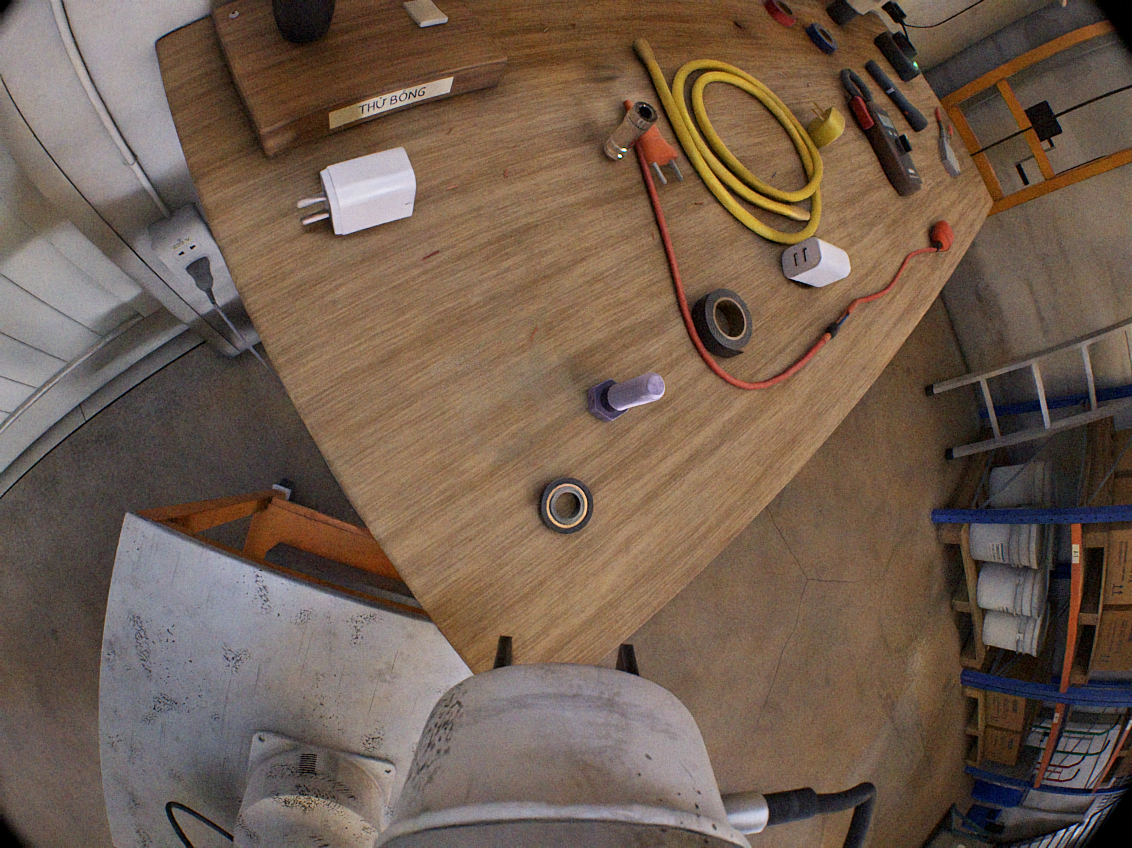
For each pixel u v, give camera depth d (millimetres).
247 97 207
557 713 88
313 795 244
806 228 395
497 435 273
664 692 104
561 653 271
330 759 298
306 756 289
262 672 305
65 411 695
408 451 253
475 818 54
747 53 429
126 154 278
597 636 280
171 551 291
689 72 368
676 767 78
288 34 204
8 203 251
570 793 67
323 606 332
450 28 260
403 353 258
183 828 239
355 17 235
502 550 266
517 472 274
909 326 469
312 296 242
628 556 294
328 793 253
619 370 307
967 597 1785
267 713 300
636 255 324
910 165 497
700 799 71
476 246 281
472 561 259
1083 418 1263
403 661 349
